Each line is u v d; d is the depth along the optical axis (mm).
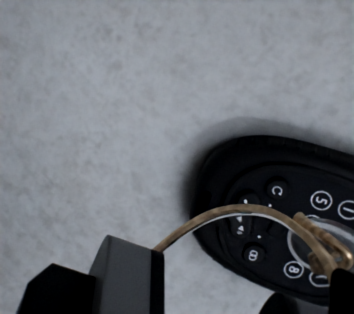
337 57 285
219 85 298
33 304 79
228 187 298
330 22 280
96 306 79
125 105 309
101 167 322
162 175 318
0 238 346
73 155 323
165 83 302
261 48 289
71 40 303
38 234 342
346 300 74
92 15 297
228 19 287
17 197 336
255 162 292
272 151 290
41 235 341
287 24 284
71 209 333
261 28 286
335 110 293
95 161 322
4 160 330
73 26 300
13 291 357
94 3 295
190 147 311
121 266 84
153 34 295
